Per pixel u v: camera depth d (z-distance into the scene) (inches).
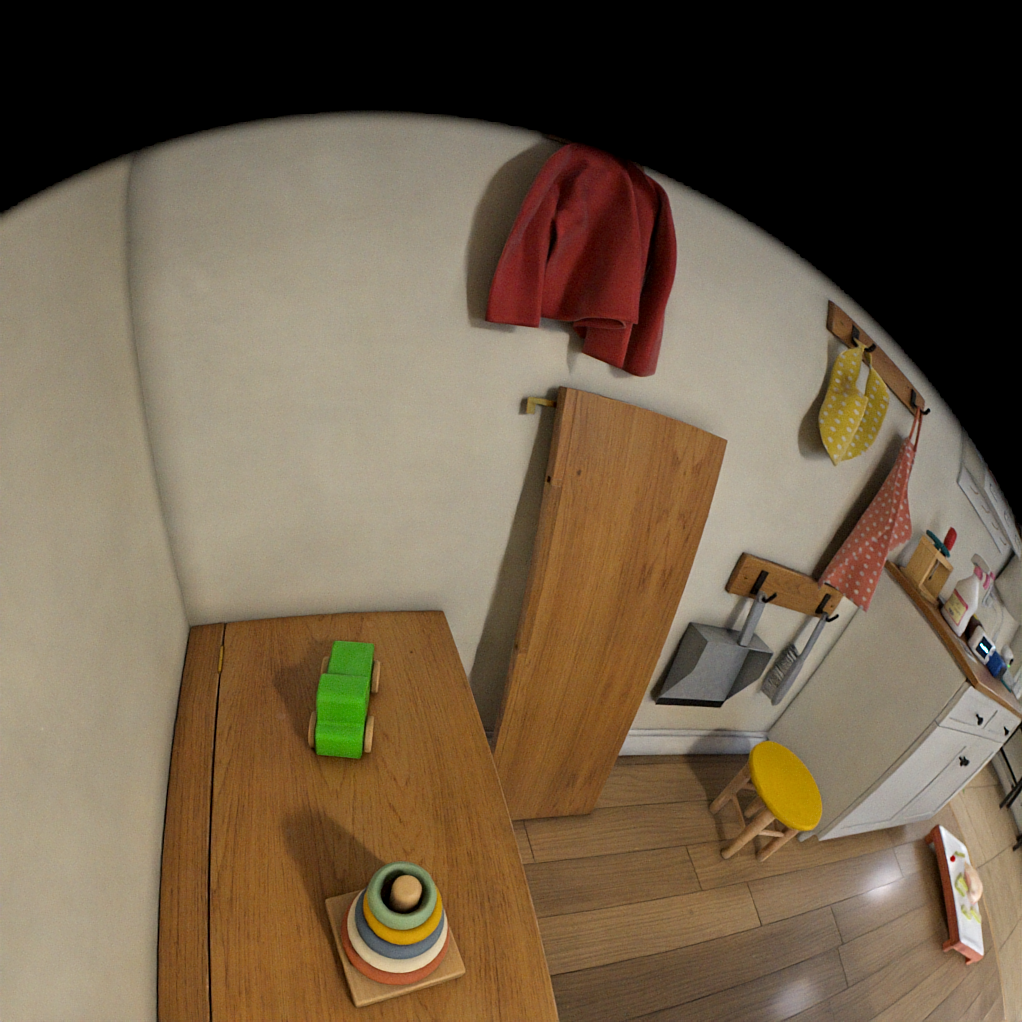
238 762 27.16
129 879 19.76
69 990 13.31
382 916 17.78
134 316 13.84
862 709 34.81
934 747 28.59
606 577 28.31
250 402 19.95
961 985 37.45
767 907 43.59
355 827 25.57
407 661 31.35
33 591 11.75
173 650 28.36
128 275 11.39
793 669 37.15
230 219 9.86
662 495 23.50
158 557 24.42
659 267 9.49
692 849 46.49
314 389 19.82
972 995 36.33
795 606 32.37
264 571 29.93
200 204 8.47
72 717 15.01
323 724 25.62
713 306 12.31
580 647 32.62
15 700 11.32
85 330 10.26
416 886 17.77
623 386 19.15
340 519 27.36
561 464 22.39
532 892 43.70
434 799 26.54
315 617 33.18
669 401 19.44
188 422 20.25
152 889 22.64
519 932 23.30
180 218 9.04
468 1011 21.50
